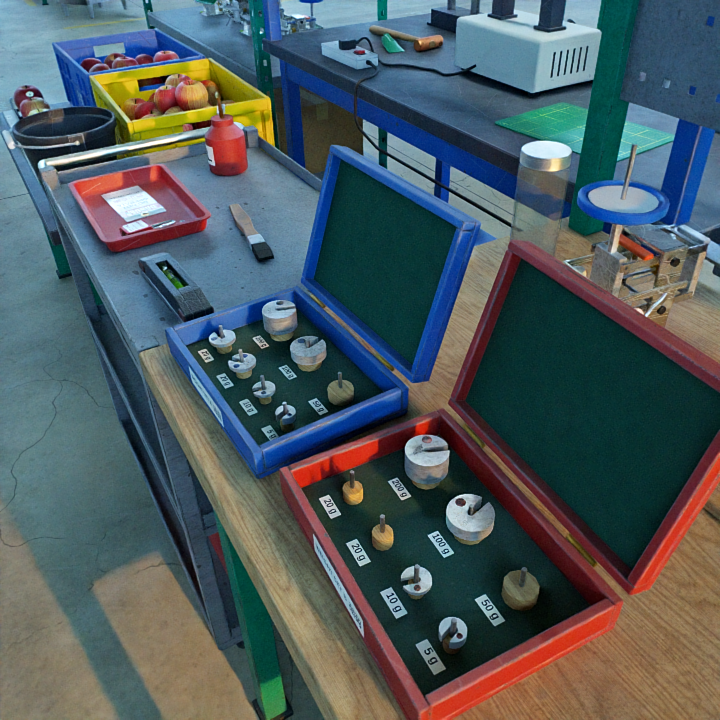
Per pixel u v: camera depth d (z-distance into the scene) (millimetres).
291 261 1115
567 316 559
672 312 863
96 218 1257
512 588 525
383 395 691
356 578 552
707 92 804
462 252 642
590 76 1630
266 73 2309
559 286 565
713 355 791
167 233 1170
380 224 746
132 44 2408
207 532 1094
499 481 599
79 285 1499
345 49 1856
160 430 941
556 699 480
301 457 667
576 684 488
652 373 493
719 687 484
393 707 478
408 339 722
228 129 1364
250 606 1077
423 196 671
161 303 1021
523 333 602
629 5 842
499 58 1630
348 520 599
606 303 510
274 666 1204
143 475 1593
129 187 1368
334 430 673
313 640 520
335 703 481
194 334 812
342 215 804
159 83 2139
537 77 1551
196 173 1423
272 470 654
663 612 532
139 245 1158
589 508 545
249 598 1065
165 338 948
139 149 1501
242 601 1060
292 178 1390
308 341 758
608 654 505
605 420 530
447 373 775
